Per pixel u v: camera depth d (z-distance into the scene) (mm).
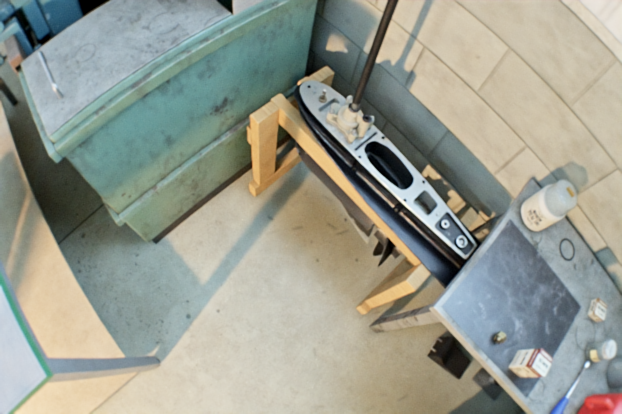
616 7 517
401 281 1084
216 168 1404
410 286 1027
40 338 1055
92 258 1427
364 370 1435
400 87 1233
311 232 1624
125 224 1509
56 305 1118
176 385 1300
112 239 1474
